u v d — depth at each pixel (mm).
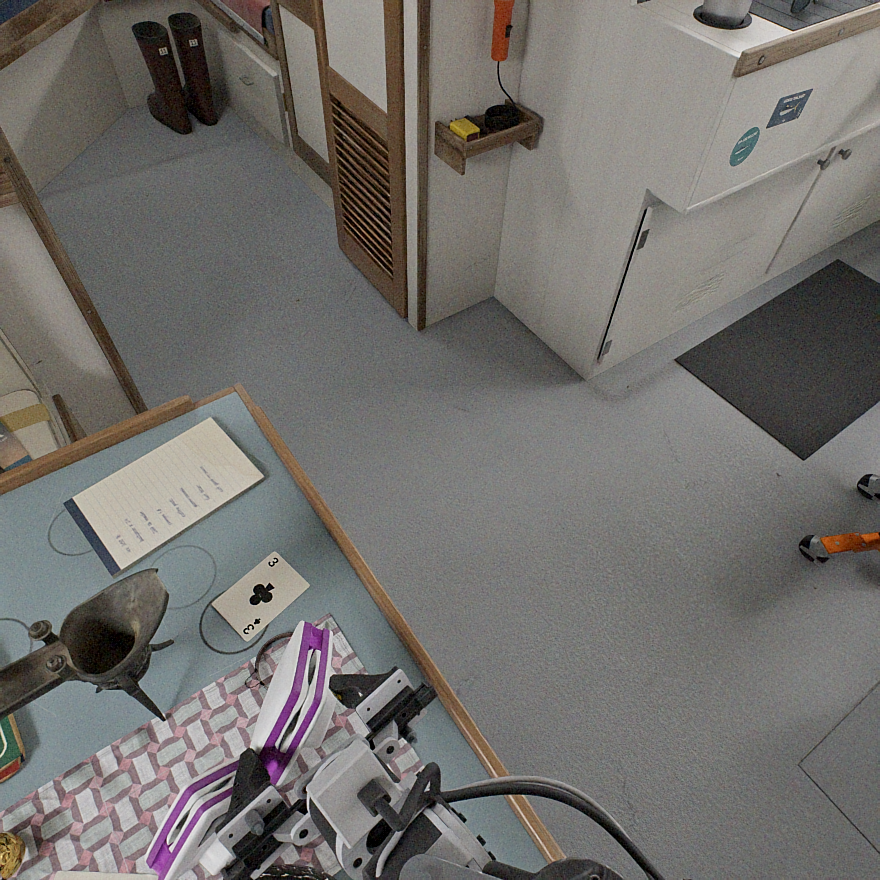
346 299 2081
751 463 1728
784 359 1959
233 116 2766
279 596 710
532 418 1803
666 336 2009
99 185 2431
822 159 1756
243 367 1891
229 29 2326
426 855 322
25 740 618
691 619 1461
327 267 2175
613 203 1495
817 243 2168
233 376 1868
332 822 323
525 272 1902
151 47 2386
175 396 1818
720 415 1827
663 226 1510
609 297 1648
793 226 1955
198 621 692
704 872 1172
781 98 1274
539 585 1501
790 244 2036
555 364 1930
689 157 1275
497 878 316
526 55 1514
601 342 1776
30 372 1317
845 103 1442
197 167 2521
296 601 708
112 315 2008
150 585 568
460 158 1488
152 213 2333
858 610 1484
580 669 1387
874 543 1487
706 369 1927
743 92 1187
